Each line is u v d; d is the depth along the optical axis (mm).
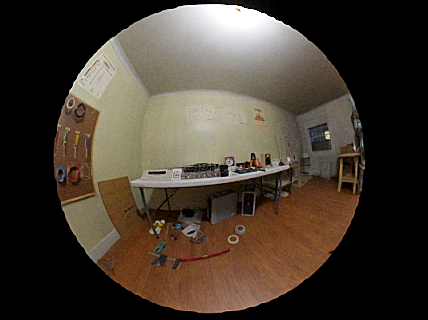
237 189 1441
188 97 1386
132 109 857
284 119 1792
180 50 478
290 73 570
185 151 1339
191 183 576
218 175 657
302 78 509
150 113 1260
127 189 746
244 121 1531
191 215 1031
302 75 448
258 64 664
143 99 1081
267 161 978
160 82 968
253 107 1600
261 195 1482
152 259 280
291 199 962
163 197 1241
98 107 274
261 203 1182
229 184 1422
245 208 982
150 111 1261
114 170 601
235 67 817
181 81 1073
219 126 1444
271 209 928
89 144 257
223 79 1106
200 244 556
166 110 1313
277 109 1766
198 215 992
